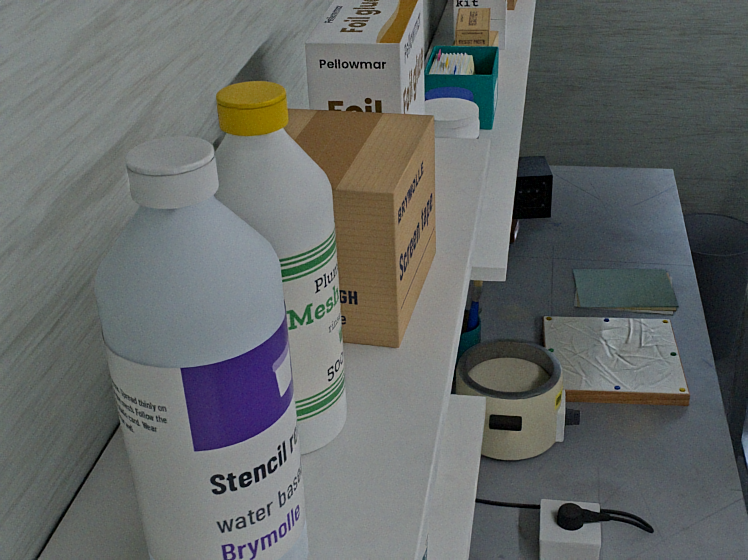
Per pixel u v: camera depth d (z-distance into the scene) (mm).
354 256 620
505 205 1367
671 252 2178
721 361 3363
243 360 398
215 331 386
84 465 555
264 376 410
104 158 561
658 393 1707
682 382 1729
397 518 514
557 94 3341
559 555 1409
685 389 1709
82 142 533
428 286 714
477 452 1016
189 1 680
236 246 394
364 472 545
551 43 3260
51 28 495
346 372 627
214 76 738
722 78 3225
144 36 608
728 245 3393
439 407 592
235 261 391
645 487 1542
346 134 676
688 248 2190
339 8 802
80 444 548
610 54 3246
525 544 1450
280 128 487
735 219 3345
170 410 401
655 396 1708
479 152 919
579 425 1679
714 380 1772
